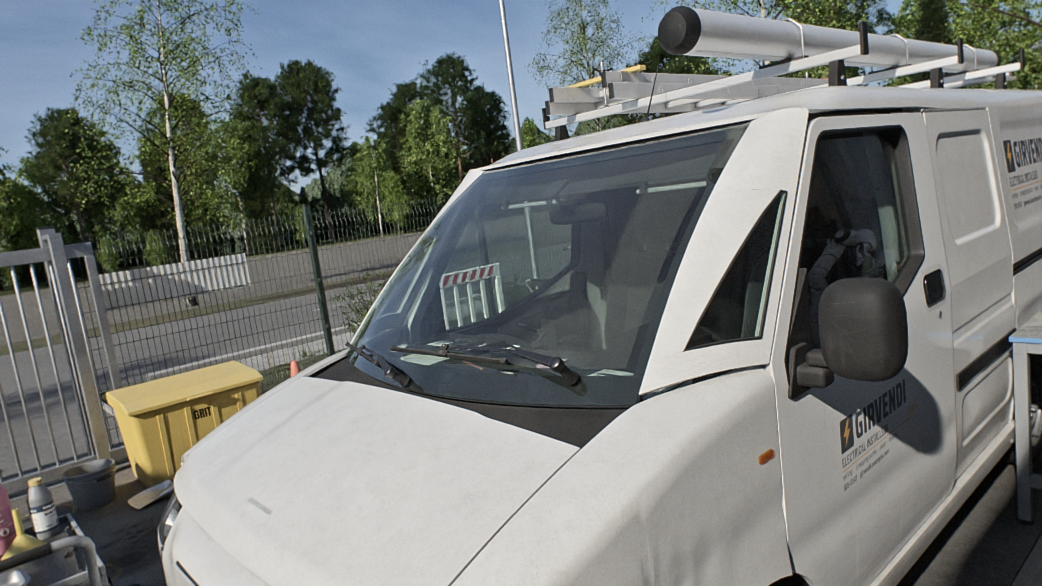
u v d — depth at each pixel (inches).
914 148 94.24
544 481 54.25
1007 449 122.52
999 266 114.49
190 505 75.65
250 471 74.04
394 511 57.48
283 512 63.85
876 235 99.82
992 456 114.52
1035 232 130.54
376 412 74.68
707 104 147.64
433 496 57.29
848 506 77.19
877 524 82.35
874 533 81.88
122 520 169.19
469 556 49.72
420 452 63.68
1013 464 138.42
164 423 187.75
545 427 63.52
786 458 67.04
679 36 77.81
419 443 65.21
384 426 70.89
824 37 98.39
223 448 83.95
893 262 100.82
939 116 102.27
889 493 84.74
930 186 96.77
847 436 76.21
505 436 61.82
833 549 74.44
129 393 194.29
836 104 79.96
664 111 142.68
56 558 79.74
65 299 196.21
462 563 49.38
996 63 154.94
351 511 59.47
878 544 83.07
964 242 104.12
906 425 87.87
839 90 82.01
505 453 59.36
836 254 104.31
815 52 98.03
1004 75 140.12
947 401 98.15
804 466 69.57
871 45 109.27
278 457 74.10
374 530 56.32
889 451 84.30
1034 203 133.29
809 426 70.13
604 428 60.49
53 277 200.11
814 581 71.57
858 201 110.92
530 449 58.75
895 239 101.75
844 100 81.54
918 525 93.17
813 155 74.85
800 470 69.02
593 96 126.21
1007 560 107.61
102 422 202.95
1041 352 110.29
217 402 197.05
